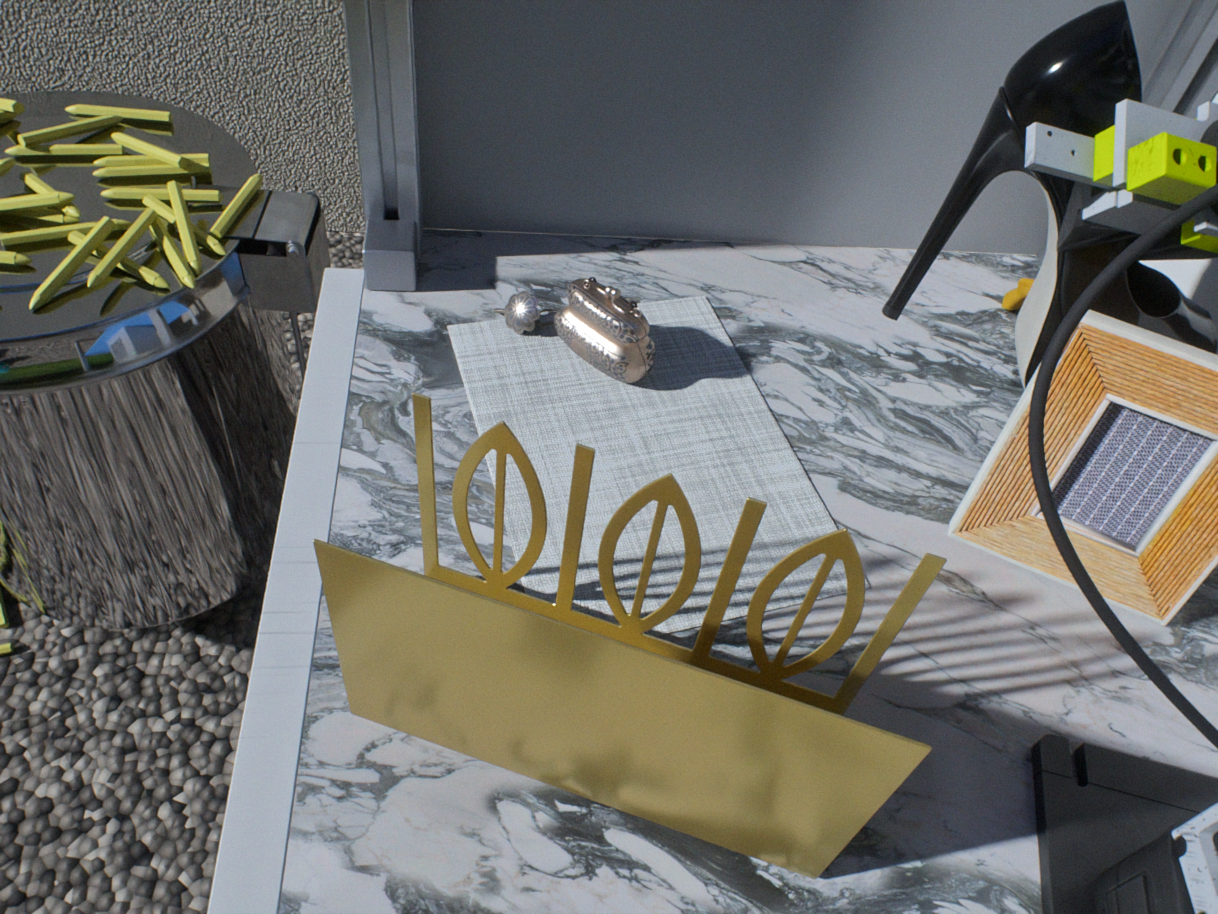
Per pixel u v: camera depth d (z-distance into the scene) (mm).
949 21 647
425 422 420
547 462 590
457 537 545
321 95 1775
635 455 602
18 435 944
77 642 1322
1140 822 467
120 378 939
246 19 1658
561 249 740
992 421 666
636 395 639
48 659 1301
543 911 417
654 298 713
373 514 549
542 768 439
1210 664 548
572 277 718
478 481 575
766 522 578
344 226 2001
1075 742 504
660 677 346
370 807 438
